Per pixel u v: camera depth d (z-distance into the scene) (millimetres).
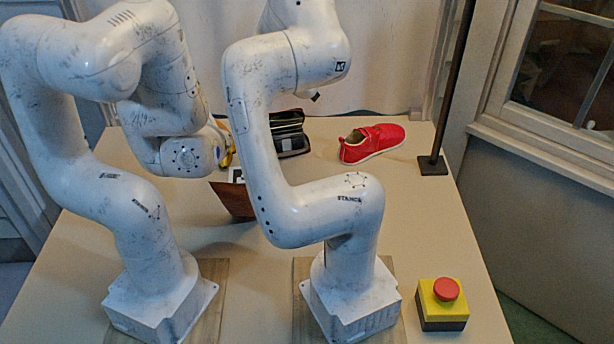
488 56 1229
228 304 794
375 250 663
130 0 521
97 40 469
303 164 1063
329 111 1198
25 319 780
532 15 1137
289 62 557
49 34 481
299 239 568
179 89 591
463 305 725
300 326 749
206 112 651
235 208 853
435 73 1092
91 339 751
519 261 1547
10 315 786
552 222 1379
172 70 568
